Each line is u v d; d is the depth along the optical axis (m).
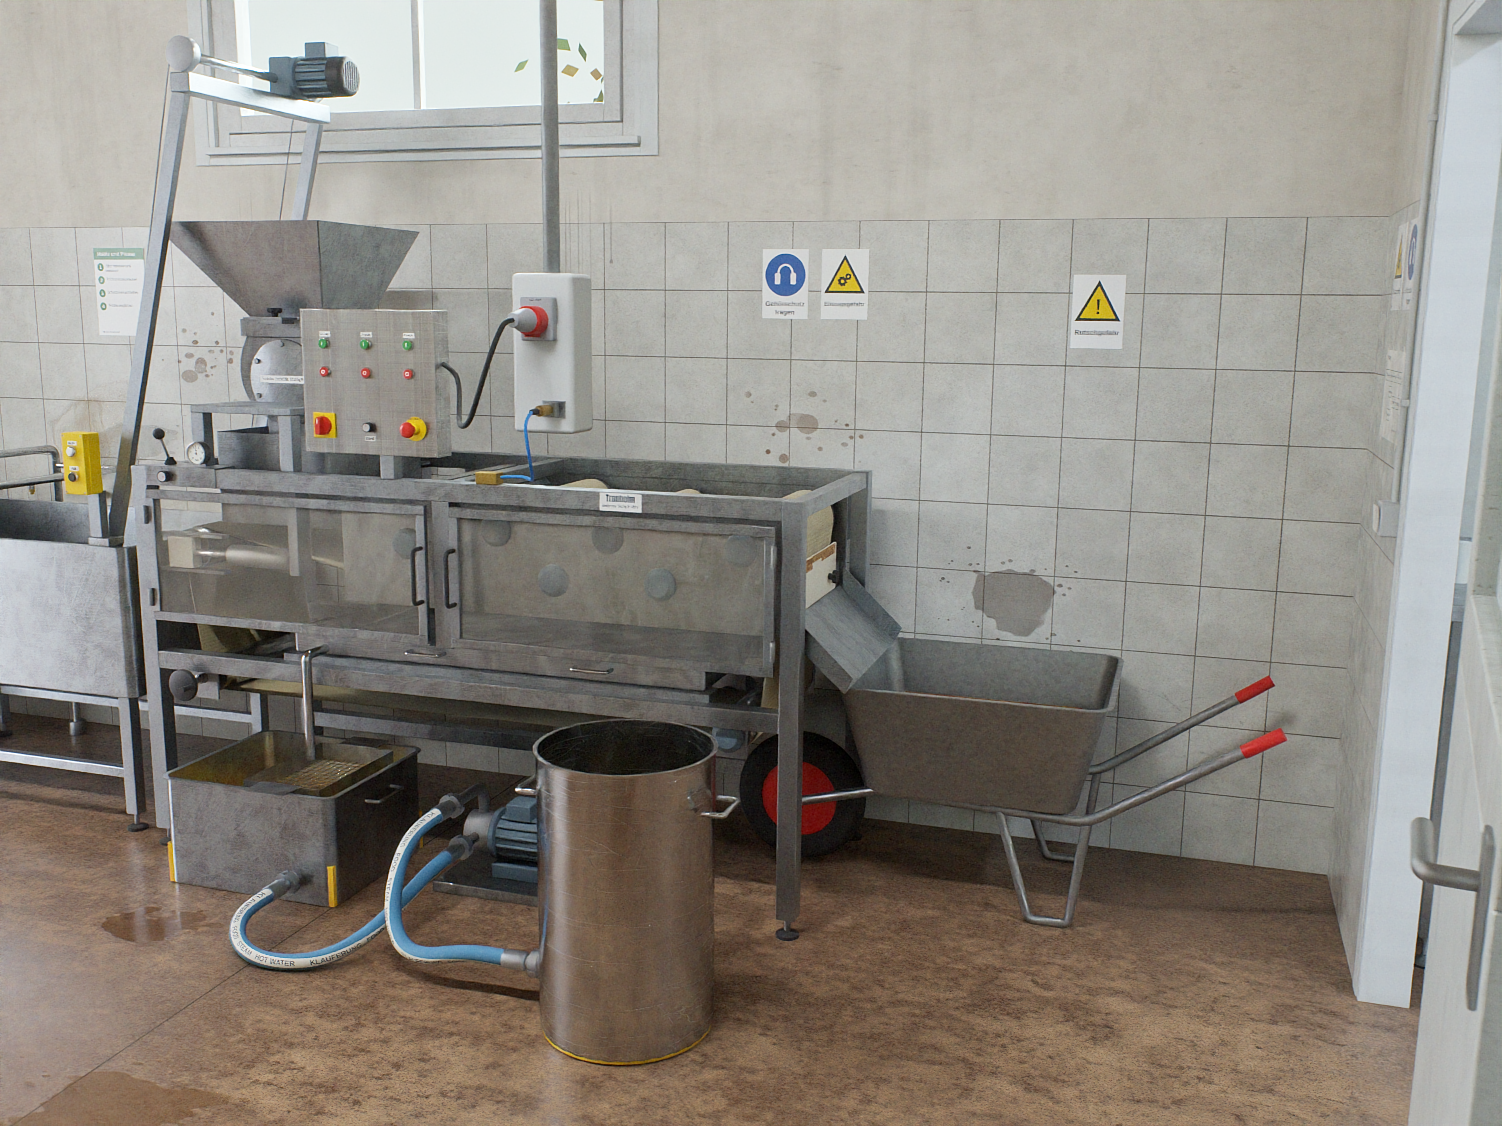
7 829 4.036
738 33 3.928
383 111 4.311
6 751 4.152
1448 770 1.994
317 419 3.416
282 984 3.130
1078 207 3.728
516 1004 3.053
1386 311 3.423
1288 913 3.575
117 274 4.707
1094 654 3.840
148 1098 2.672
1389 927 3.068
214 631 3.975
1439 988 1.706
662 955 2.781
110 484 4.873
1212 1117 2.654
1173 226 3.659
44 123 4.702
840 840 3.817
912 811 4.166
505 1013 3.013
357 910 3.521
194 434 3.704
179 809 3.627
